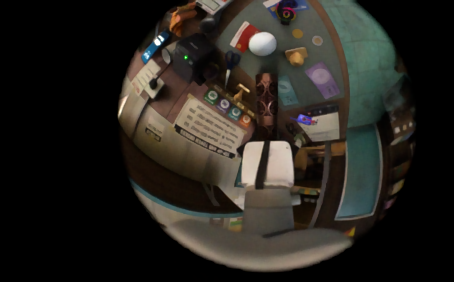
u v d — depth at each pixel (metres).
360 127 1.320
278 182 0.112
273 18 0.105
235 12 0.089
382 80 0.373
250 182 0.118
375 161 0.740
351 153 1.262
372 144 0.948
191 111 0.296
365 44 0.241
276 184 0.115
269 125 0.232
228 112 0.382
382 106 0.635
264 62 0.223
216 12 0.068
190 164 0.256
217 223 0.215
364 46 0.269
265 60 0.217
